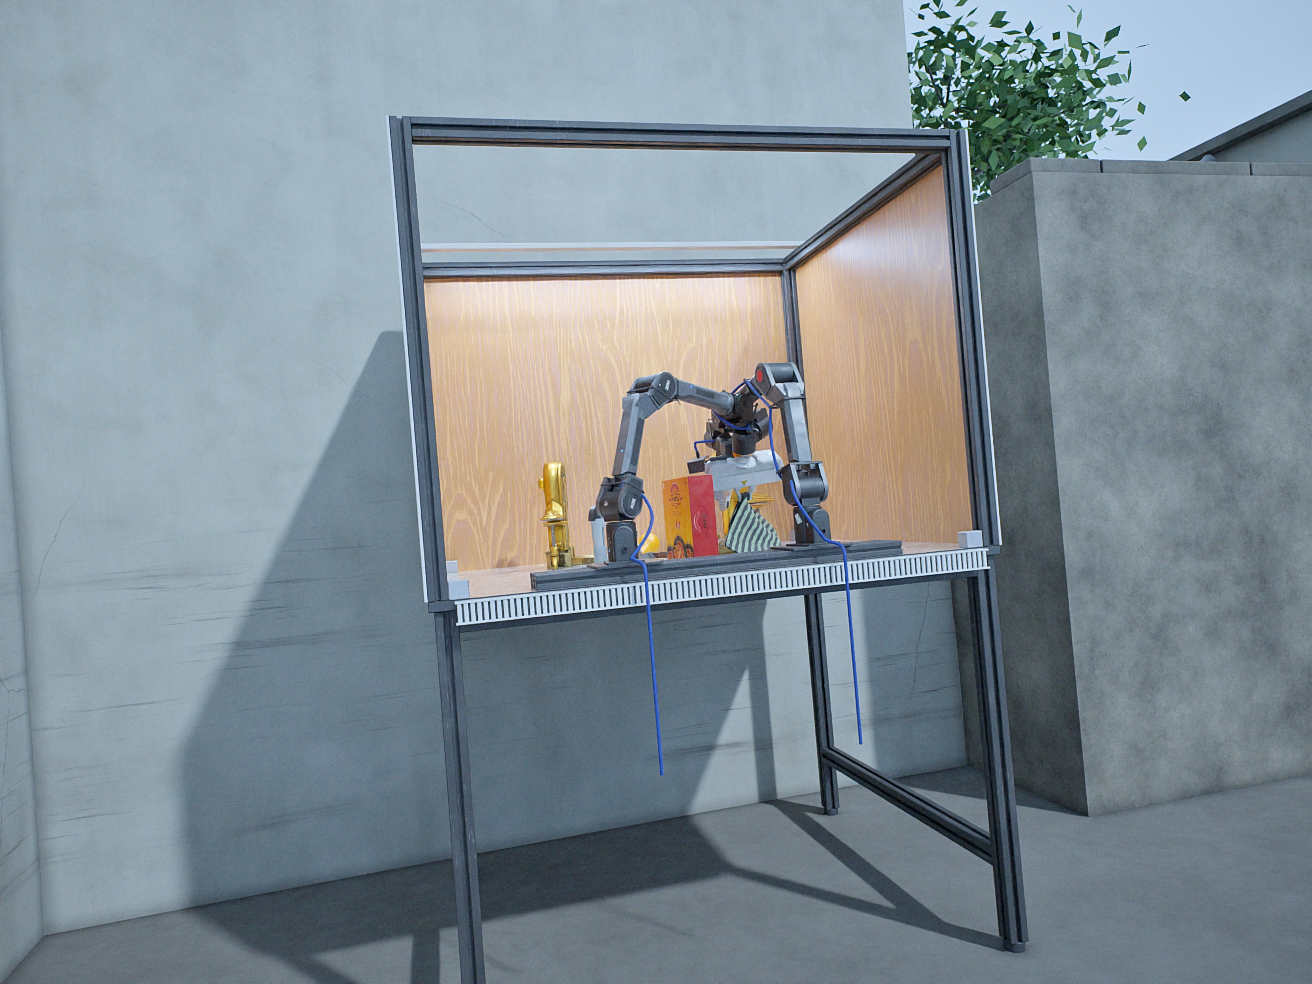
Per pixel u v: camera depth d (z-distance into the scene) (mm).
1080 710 2756
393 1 2867
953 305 2111
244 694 2682
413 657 2815
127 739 2596
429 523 1717
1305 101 5030
